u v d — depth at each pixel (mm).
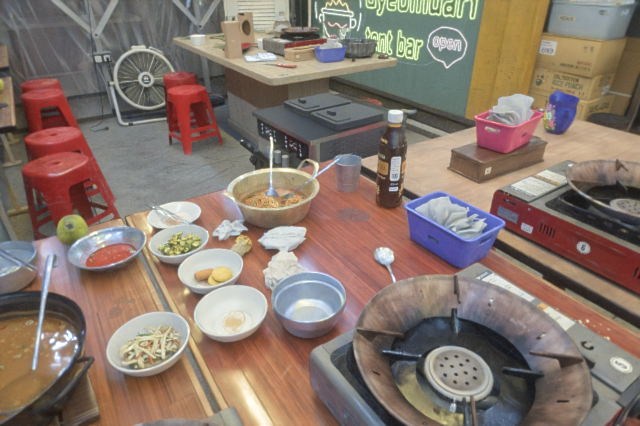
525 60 2715
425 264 888
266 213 971
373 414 498
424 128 3624
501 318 587
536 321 560
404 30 3517
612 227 787
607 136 1463
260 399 617
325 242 962
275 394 623
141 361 635
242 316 755
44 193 1983
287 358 680
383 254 912
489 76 2995
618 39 2503
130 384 641
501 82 2891
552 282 1344
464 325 629
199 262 863
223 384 639
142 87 3886
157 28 5383
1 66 2733
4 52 3186
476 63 3012
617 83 2813
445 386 518
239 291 772
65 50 4955
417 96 3609
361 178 1246
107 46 5169
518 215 912
